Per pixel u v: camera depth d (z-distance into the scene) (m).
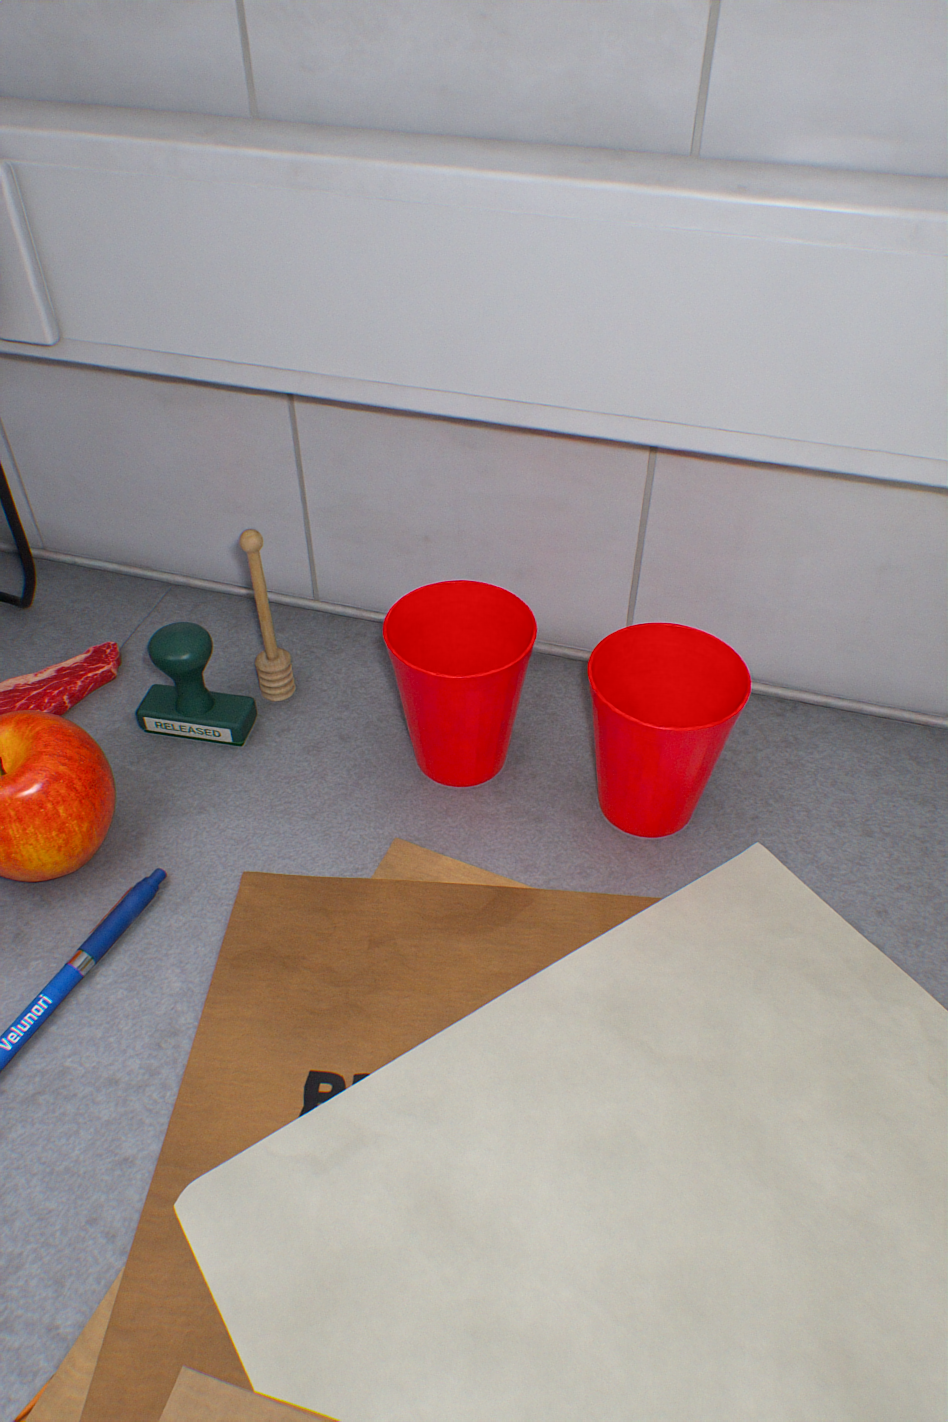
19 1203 0.392
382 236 0.437
